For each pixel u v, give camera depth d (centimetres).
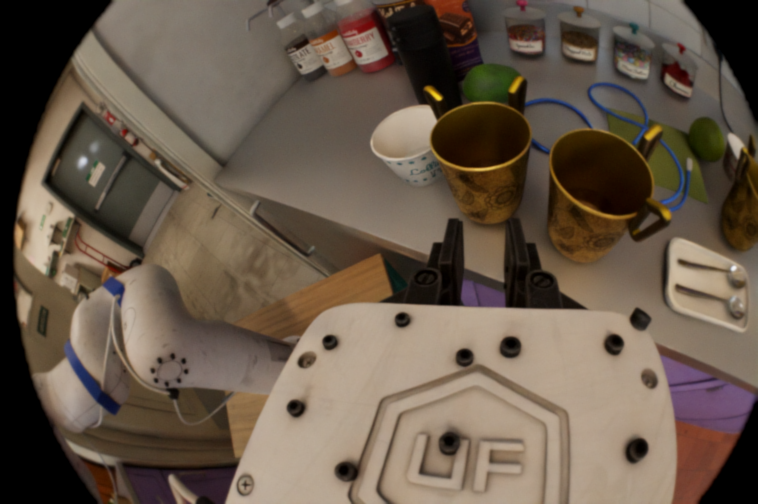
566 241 22.2
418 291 10.0
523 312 6.5
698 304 17.5
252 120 67.1
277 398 5.7
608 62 35.3
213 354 26.6
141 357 18.5
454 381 5.3
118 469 37.2
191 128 53.0
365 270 49.9
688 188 21.6
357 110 50.5
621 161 18.7
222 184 61.3
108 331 20.0
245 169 57.5
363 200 39.2
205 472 74.9
